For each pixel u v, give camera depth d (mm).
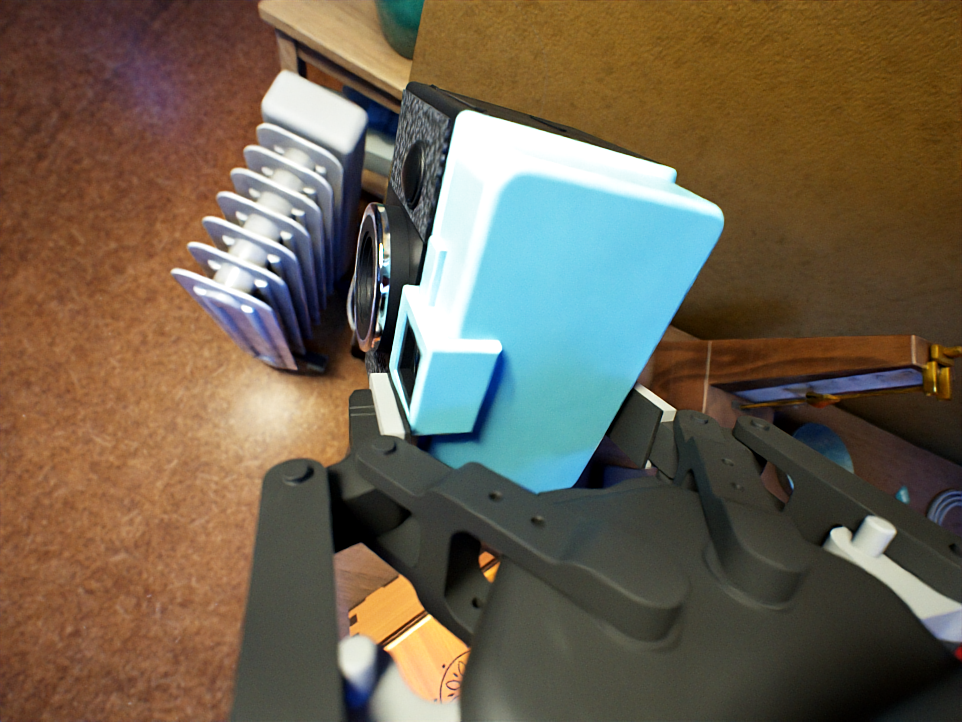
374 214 131
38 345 956
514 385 118
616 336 120
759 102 244
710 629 65
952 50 201
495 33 252
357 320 161
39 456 921
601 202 92
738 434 126
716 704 55
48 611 881
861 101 229
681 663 59
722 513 79
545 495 90
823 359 321
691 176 304
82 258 1014
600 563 63
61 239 1008
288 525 72
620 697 54
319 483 83
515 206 86
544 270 98
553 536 70
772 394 384
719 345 403
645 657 59
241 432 1052
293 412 1099
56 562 898
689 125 269
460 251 95
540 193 86
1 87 1031
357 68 728
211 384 1051
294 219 656
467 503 75
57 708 861
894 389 317
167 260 1071
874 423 589
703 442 104
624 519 85
